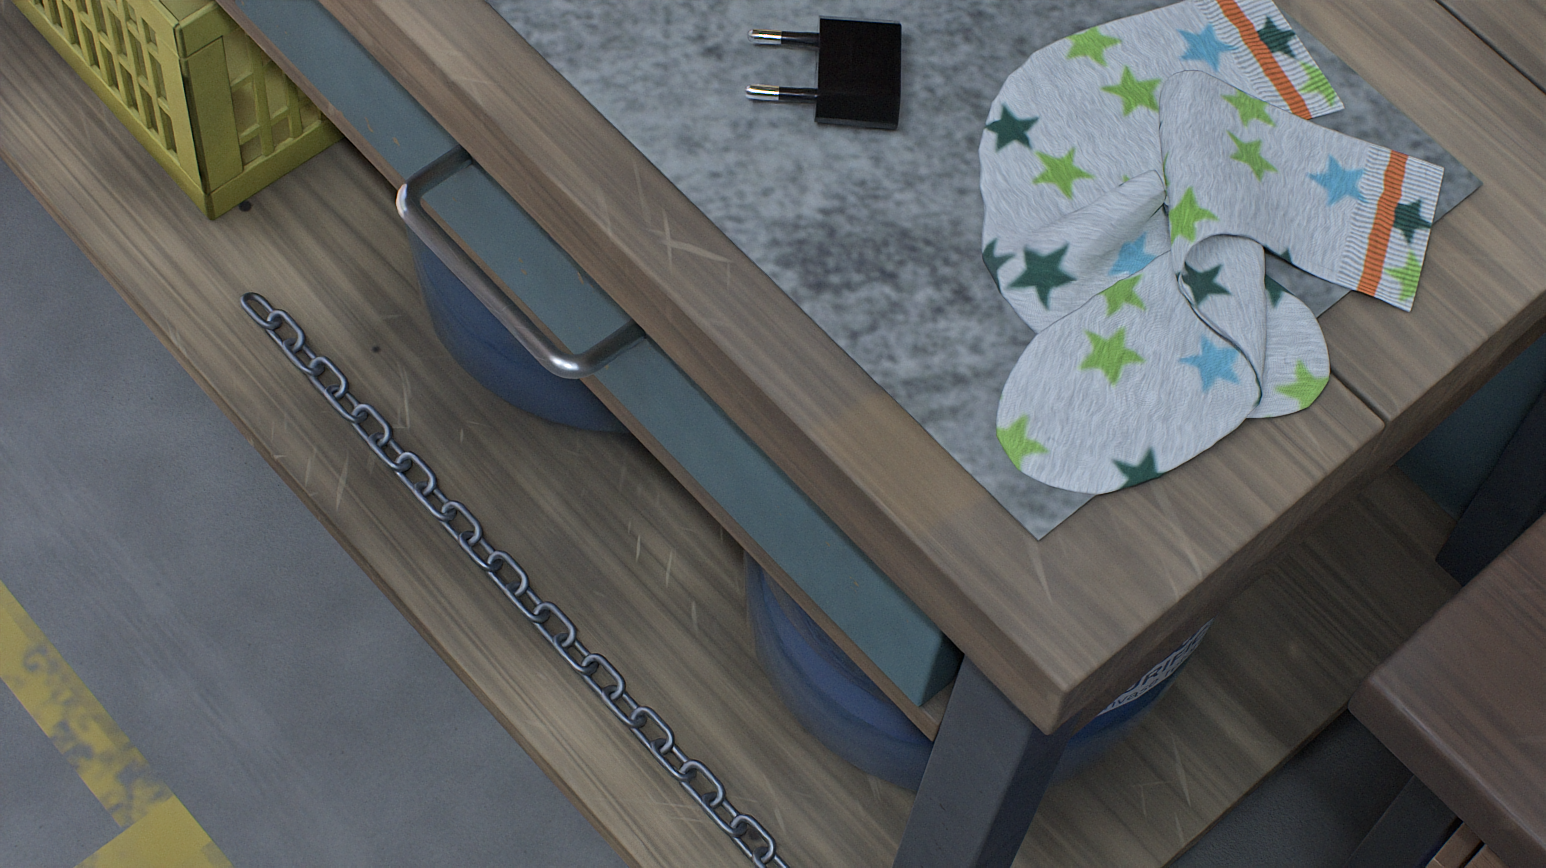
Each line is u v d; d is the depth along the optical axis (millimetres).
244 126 1695
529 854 1667
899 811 1505
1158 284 853
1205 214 844
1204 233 840
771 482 943
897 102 868
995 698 906
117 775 1669
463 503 1579
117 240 1651
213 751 1683
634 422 1020
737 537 1006
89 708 1689
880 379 832
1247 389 835
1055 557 807
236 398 1602
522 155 869
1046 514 813
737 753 1514
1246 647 1575
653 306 857
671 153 868
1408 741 932
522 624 1543
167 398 1808
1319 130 893
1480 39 925
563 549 1570
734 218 858
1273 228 861
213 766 1678
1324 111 898
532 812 1681
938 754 977
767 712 1529
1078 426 827
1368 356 853
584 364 943
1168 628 826
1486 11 931
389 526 1568
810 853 1488
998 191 869
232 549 1755
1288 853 1709
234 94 1707
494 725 1709
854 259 854
